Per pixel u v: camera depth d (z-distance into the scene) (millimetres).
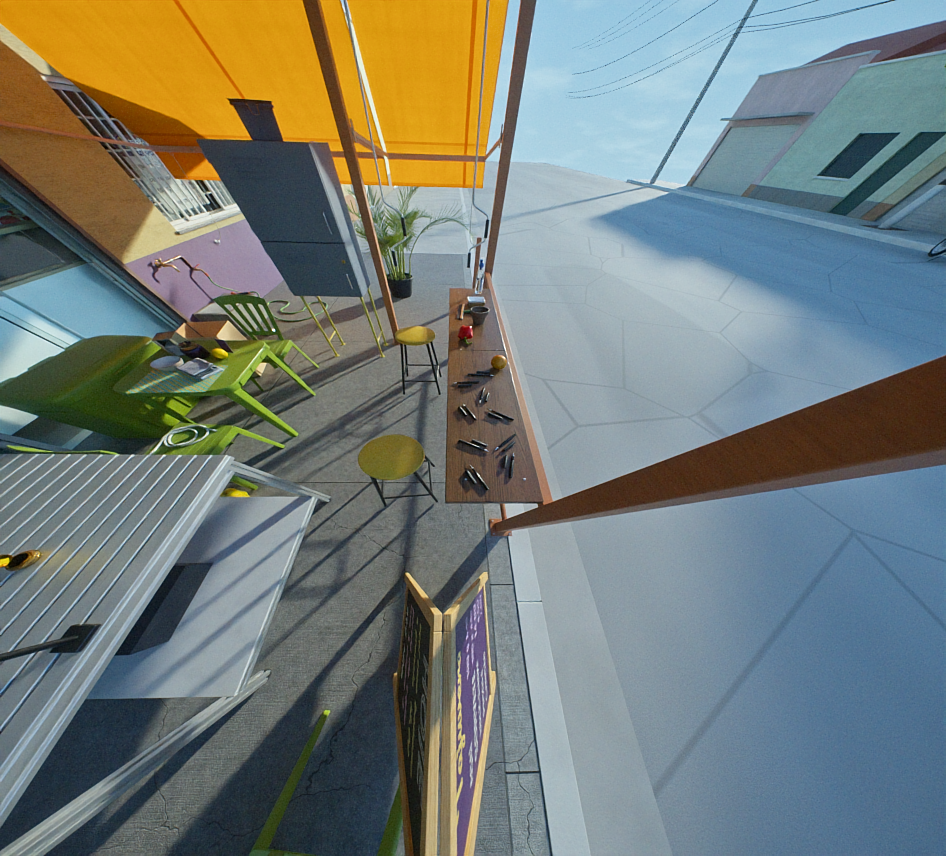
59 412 1502
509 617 1250
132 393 1336
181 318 2543
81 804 538
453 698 517
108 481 785
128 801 883
